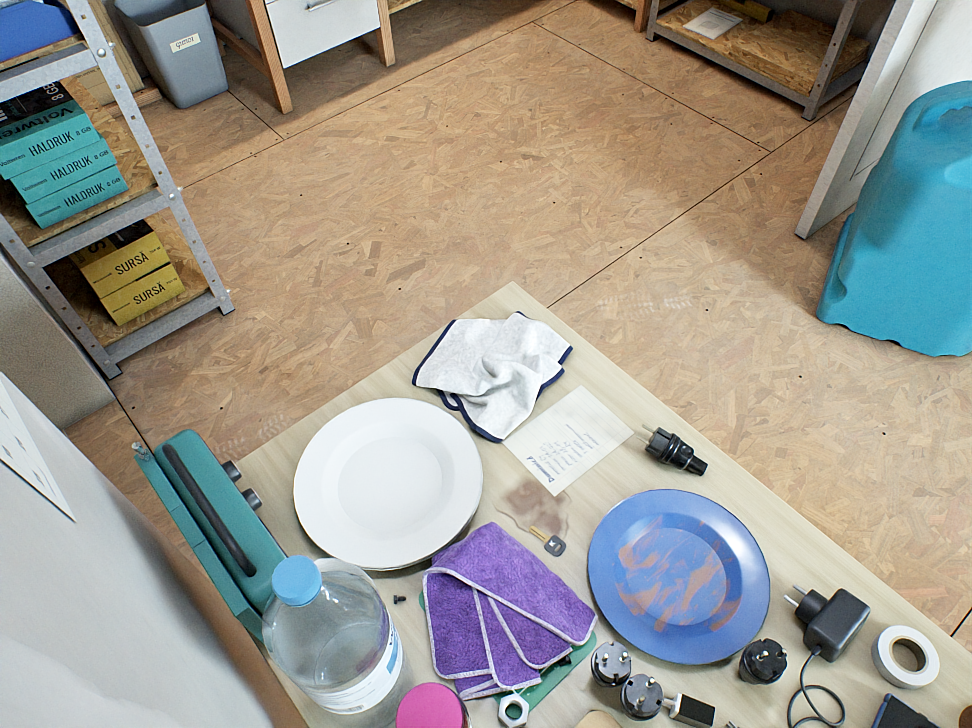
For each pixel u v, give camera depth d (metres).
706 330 2.004
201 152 2.558
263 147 2.566
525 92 2.735
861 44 2.623
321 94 2.761
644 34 2.970
